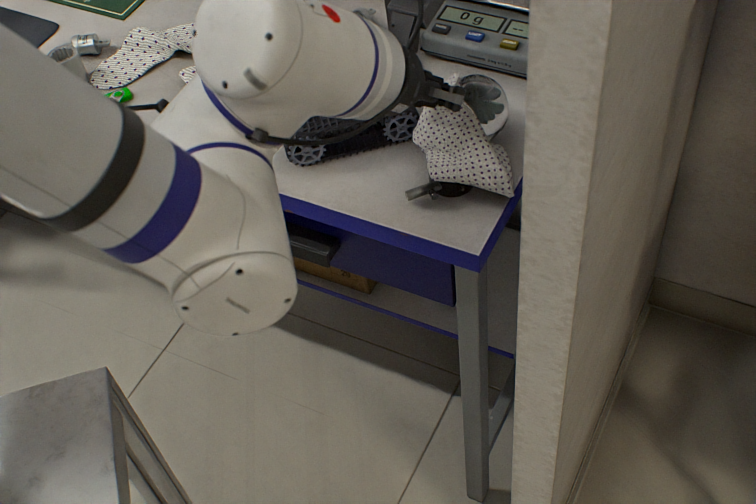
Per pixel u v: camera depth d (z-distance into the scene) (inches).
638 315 68.72
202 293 27.34
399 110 35.64
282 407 70.56
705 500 63.07
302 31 28.32
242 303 28.14
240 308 28.31
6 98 21.69
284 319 75.97
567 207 32.11
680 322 72.52
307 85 29.48
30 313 78.69
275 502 65.58
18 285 80.85
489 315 66.85
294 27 27.99
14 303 79.56
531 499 52.12
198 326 28.52
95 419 39.68
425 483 65.57
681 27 40.08
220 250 26.86
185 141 30.48
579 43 26.56
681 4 37.81
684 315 72.91
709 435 66.13
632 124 35.66
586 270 36.42
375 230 41.40
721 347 70.75
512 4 47.22
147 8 53.34
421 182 42.48
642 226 51.25
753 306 68.72
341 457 67.42
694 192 62.82
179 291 27.35
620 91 30.77
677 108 48.92
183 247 26.26
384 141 44.17
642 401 68.32
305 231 46.95
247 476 67.07
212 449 68.75
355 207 41.82
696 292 70.23
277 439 68.82
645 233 54.10
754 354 70.12
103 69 49.59
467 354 49.28
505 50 45.71
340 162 43.79
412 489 65.36
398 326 74.53
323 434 68.77
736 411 67.17
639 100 35.39
